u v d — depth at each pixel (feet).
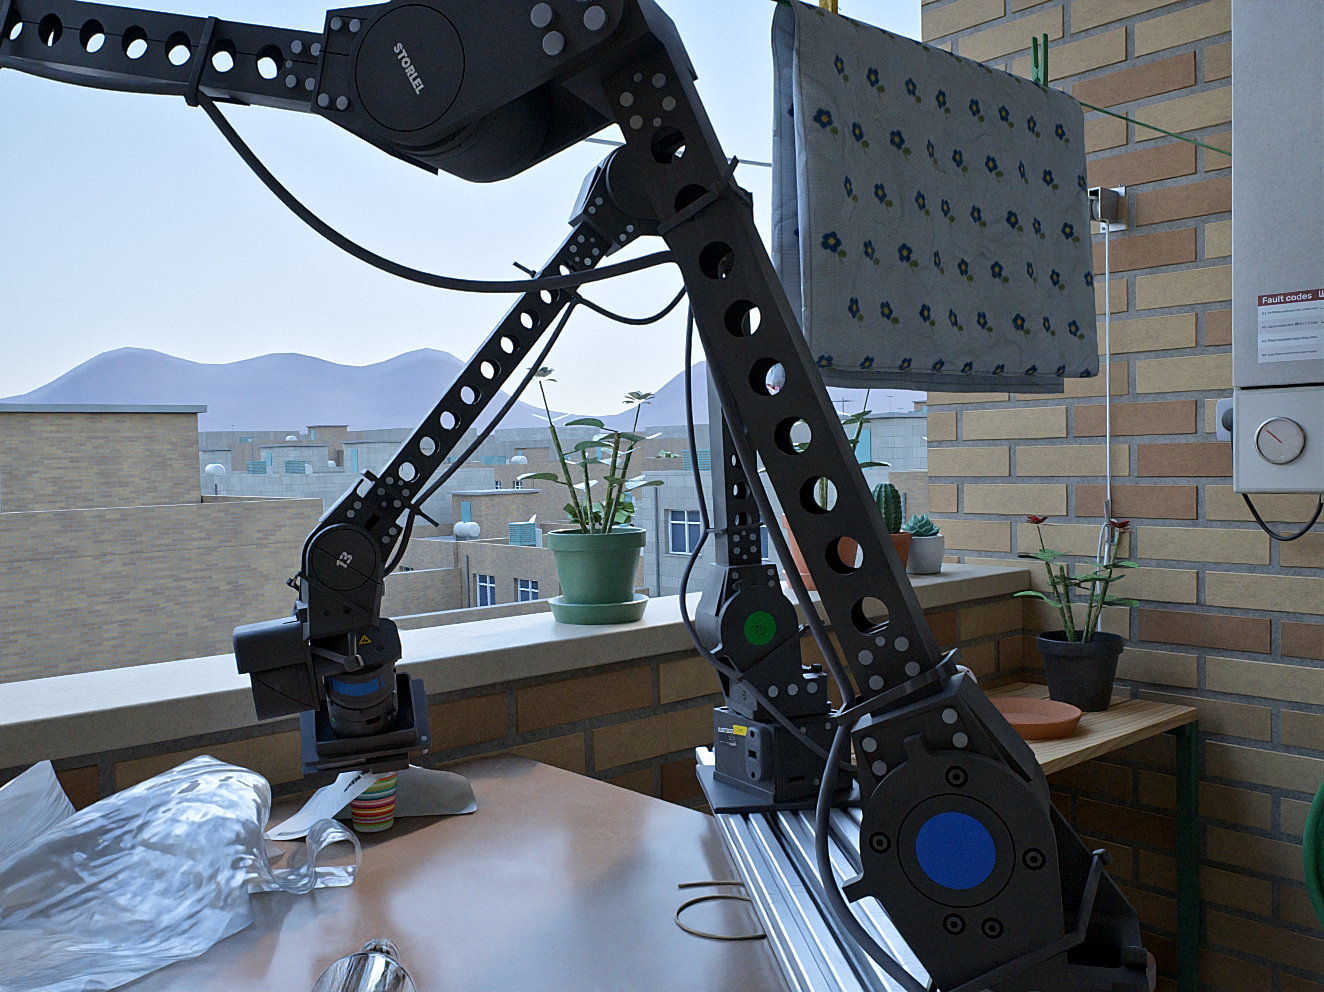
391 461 3.122
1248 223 4.944
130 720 3.600
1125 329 6.400
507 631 4.914
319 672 3.016
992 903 1.476
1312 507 5.736
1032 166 4.234
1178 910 6.145
